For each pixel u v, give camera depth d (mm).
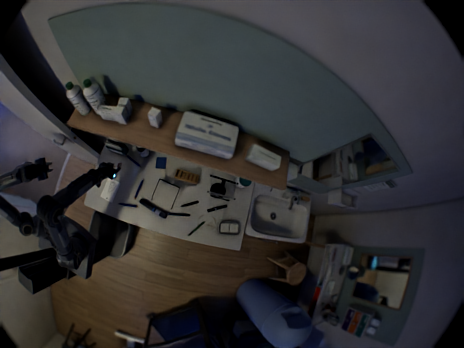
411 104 201
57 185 1290
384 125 332
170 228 889
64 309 894
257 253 1879
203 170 1019
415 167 401
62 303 915
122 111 447
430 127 199
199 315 1170
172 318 1250
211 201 993
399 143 355
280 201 1236
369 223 1304
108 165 690
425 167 353
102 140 1152
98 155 1028
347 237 1554
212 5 190
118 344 1027
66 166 1380
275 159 591
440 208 472
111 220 1276
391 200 863
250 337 1113
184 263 1618
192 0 178
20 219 313
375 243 1136
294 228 1272
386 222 1083
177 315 1276
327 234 1903
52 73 324
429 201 579
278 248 1973
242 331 1319
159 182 925
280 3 159
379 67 186
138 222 839
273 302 1174
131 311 1271
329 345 929
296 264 1515
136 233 1537
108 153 857
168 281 1515
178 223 908
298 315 1011
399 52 117
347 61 224
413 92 168
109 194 814
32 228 385
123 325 1168
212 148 525
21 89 179
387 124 321
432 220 538
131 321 1225
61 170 1344
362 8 90
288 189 1201
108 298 1223
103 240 1204
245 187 1077
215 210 988
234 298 1668
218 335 1291
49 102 556
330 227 1894
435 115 154
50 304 783
